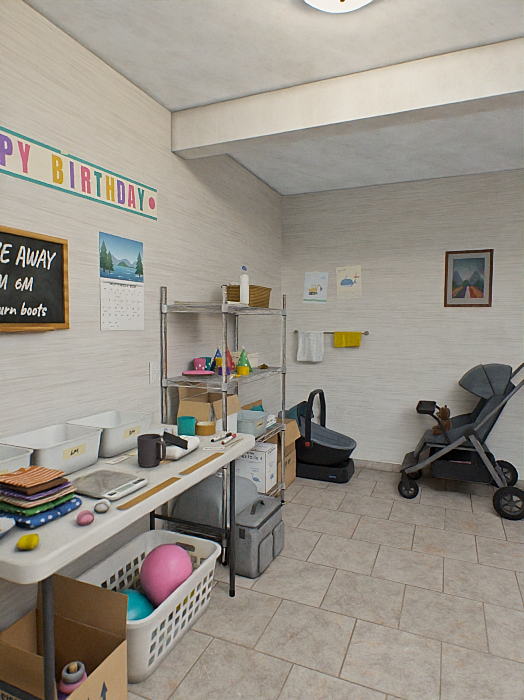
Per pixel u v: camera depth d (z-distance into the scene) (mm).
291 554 2397
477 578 2184
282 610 1932
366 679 1562
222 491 2267
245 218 3307
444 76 1866
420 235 3551
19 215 1584
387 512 2934
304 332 3892
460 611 1933
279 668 1609
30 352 1642
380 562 2323
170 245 2438
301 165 3205
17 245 1568
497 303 3361
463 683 1547
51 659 1085
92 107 1887
